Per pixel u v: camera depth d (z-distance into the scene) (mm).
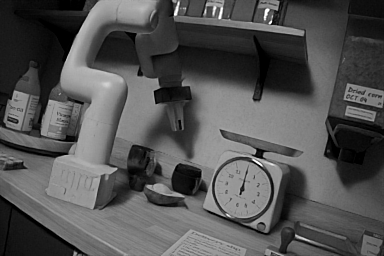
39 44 1368
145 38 767
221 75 1023
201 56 1063
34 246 524
